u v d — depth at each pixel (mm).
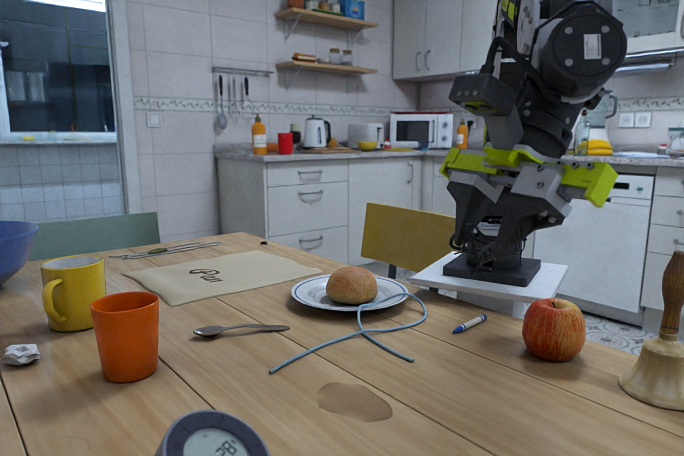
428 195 3620
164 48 2925
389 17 3987
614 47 414
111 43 2773
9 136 4029
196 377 590
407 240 1418
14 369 611
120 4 2736
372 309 763
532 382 580
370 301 840
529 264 901
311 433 481
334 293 819
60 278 702
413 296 820
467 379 586
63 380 584
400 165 3486
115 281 966
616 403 536
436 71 3742
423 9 3768
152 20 2861
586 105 501
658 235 2507
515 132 467
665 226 2479
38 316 785
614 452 455
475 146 3924
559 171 435
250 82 3302
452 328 737
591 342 690
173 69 2974
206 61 3094
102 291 746
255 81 3324
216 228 3299
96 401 538
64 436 478
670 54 2808
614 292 2695
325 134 3753
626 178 2578
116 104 2834
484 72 455
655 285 2545
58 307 711
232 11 3154
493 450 456
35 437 476
